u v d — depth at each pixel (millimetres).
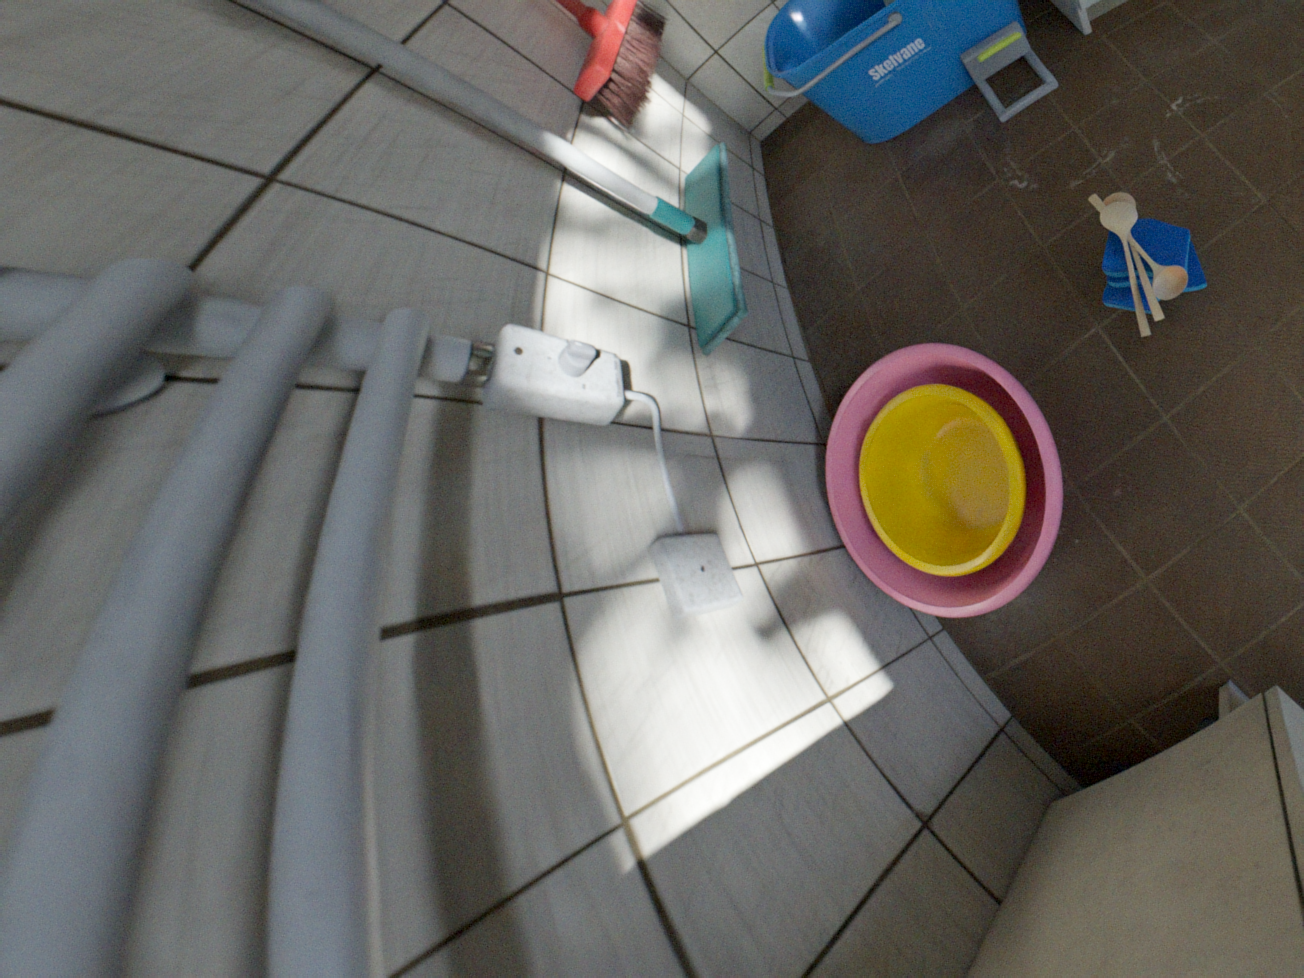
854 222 701
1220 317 634
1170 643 463
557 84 237
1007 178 725
